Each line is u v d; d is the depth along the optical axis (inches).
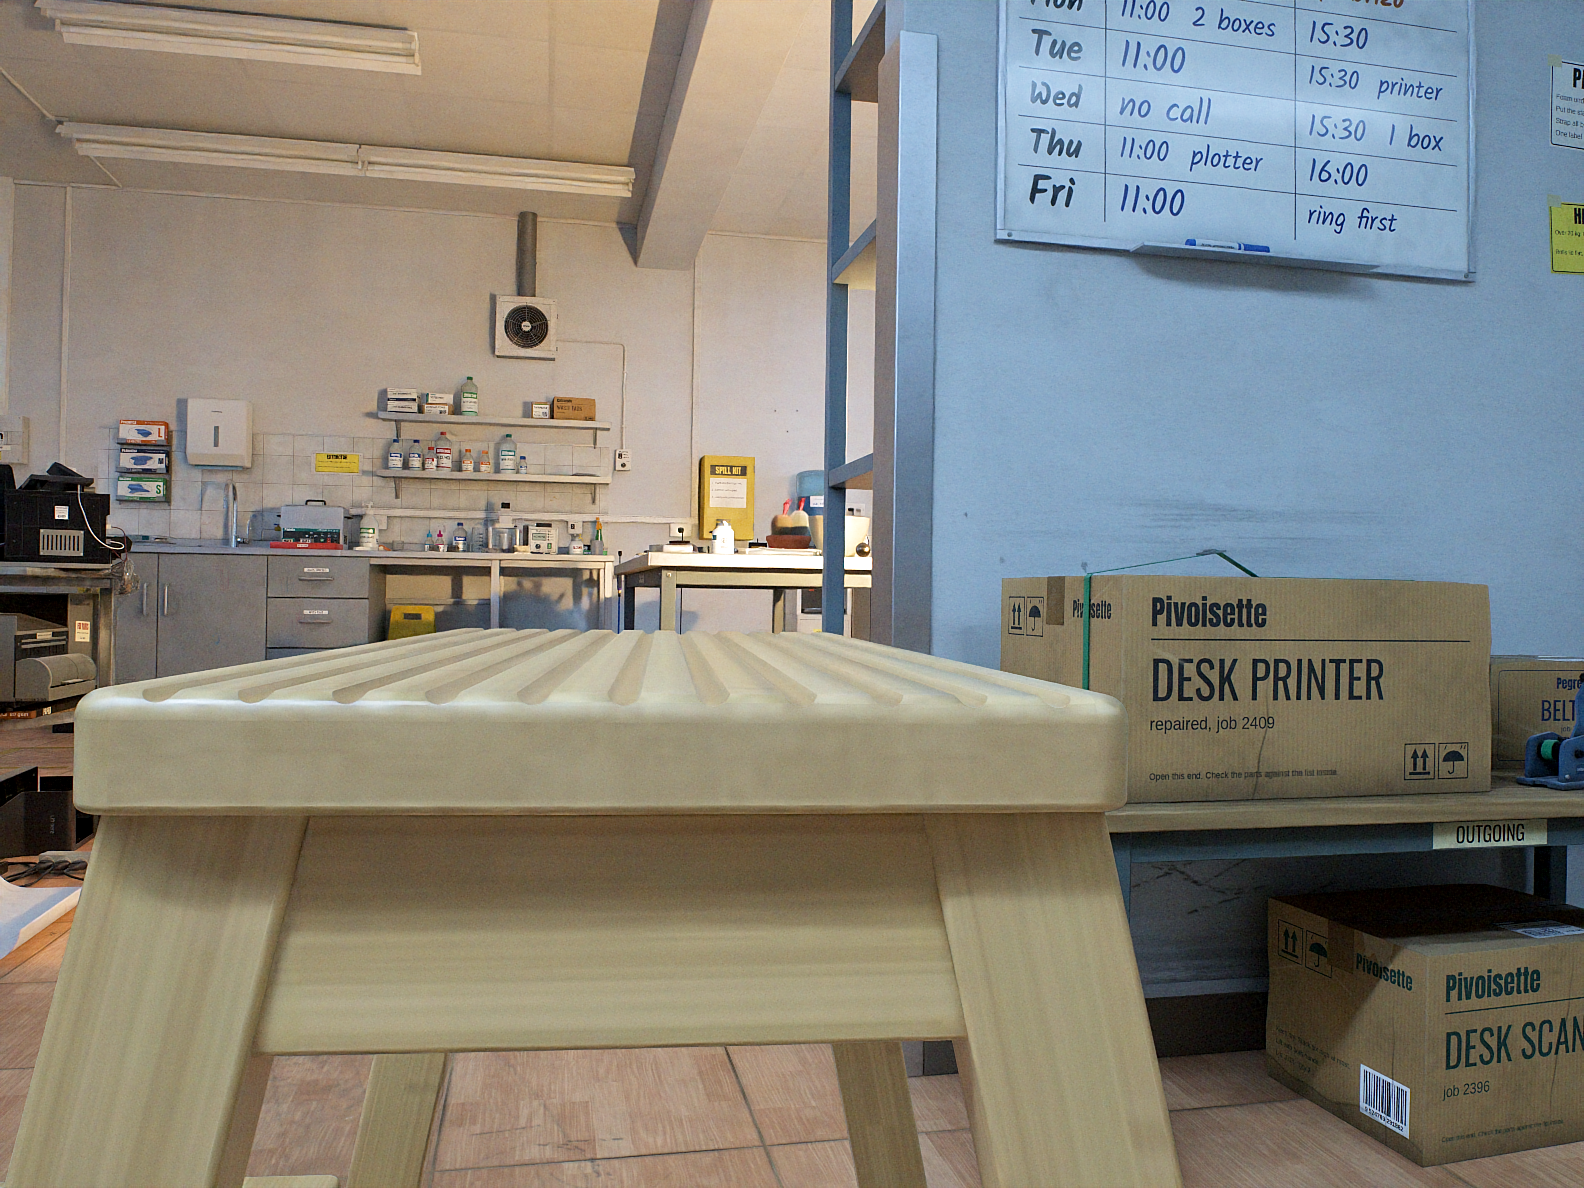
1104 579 53.37
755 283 265.77
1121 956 12.09
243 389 243.32
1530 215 75.73
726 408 264.35
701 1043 11.65
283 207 244.97
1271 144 71.40
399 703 11.07
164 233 240.16
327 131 208.65
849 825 12.00
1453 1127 56.59
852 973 11.87
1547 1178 55.06
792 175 228.18
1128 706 51.70
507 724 11.12
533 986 11.51
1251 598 53.14
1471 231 74.18
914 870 12.03
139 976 11.02
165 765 10.78
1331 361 72.60
